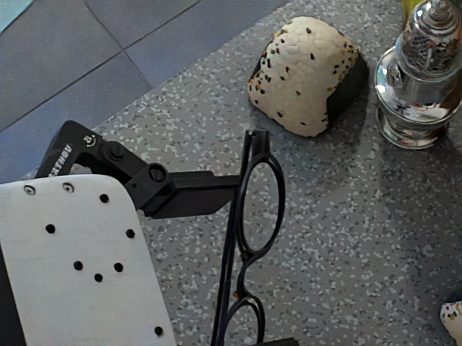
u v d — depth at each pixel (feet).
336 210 2.031
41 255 1.261
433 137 2.062
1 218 1.260
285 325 1.947
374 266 1.981
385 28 2.185
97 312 1.268
